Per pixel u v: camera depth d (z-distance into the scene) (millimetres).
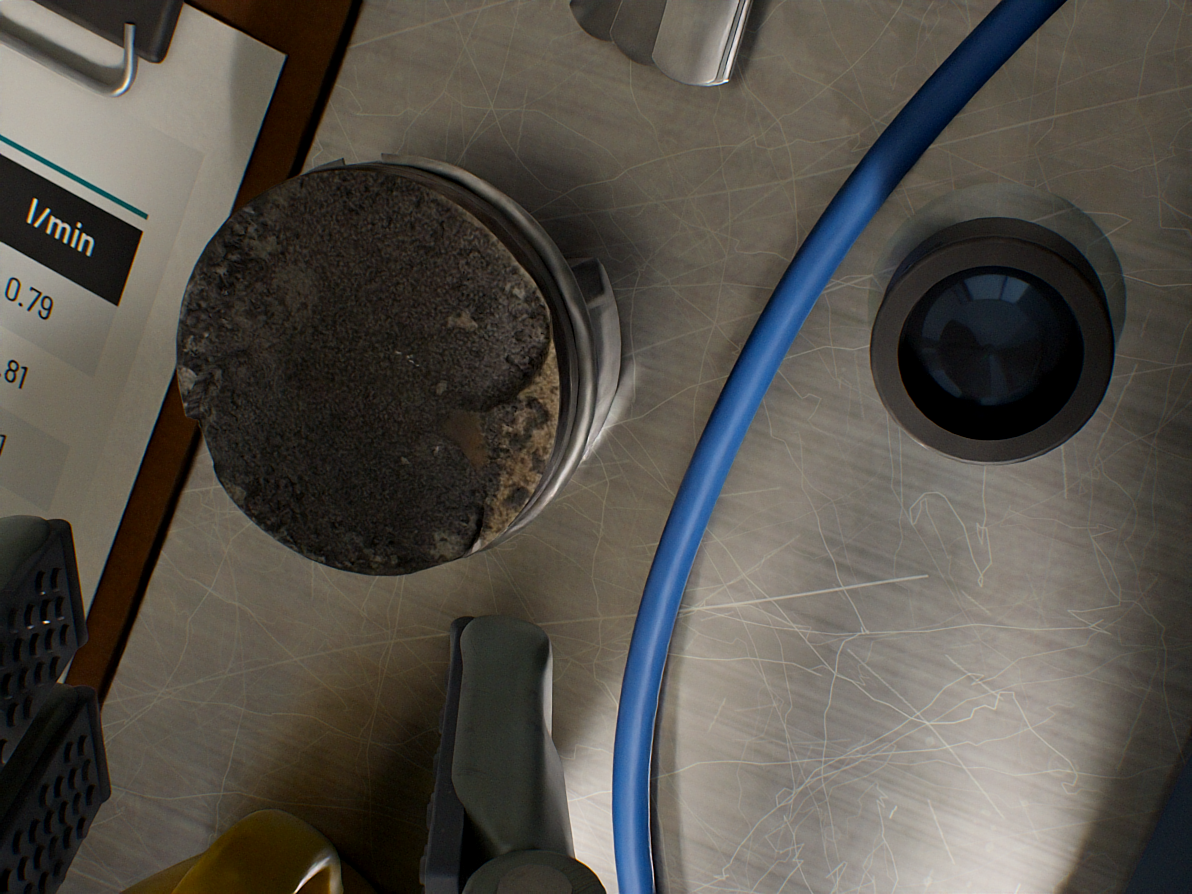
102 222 312
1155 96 251
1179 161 252
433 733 326
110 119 305
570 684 312
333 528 271
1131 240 257
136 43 294
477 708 171
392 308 256
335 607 325
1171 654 274
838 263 268
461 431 258
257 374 269
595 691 311
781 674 298
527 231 257
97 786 199
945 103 253
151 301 313
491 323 253
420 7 284
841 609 290
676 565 290
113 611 339
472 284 251
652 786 313
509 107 284
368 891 334
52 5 298
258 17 291
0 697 166
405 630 321
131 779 354
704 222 279
